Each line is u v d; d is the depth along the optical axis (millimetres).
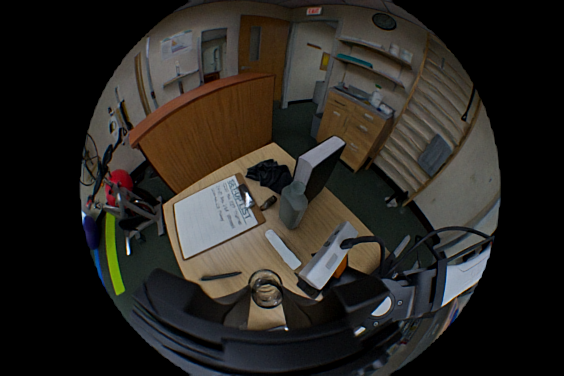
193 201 382
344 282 149
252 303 246
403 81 723
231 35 815
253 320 214
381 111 965
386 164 1535
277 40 1197
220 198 407
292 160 554
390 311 55
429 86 477
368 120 1038
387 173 1499
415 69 484
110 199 415
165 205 352
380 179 1684
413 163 1169
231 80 765
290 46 1408
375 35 500
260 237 360
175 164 607
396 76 751
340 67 1204
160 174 515
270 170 470
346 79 1277
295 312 54
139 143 305
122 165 772
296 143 1858
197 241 312
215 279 265
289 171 483
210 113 682
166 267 690
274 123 2143
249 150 1373
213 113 705
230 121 900
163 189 1144
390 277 272
